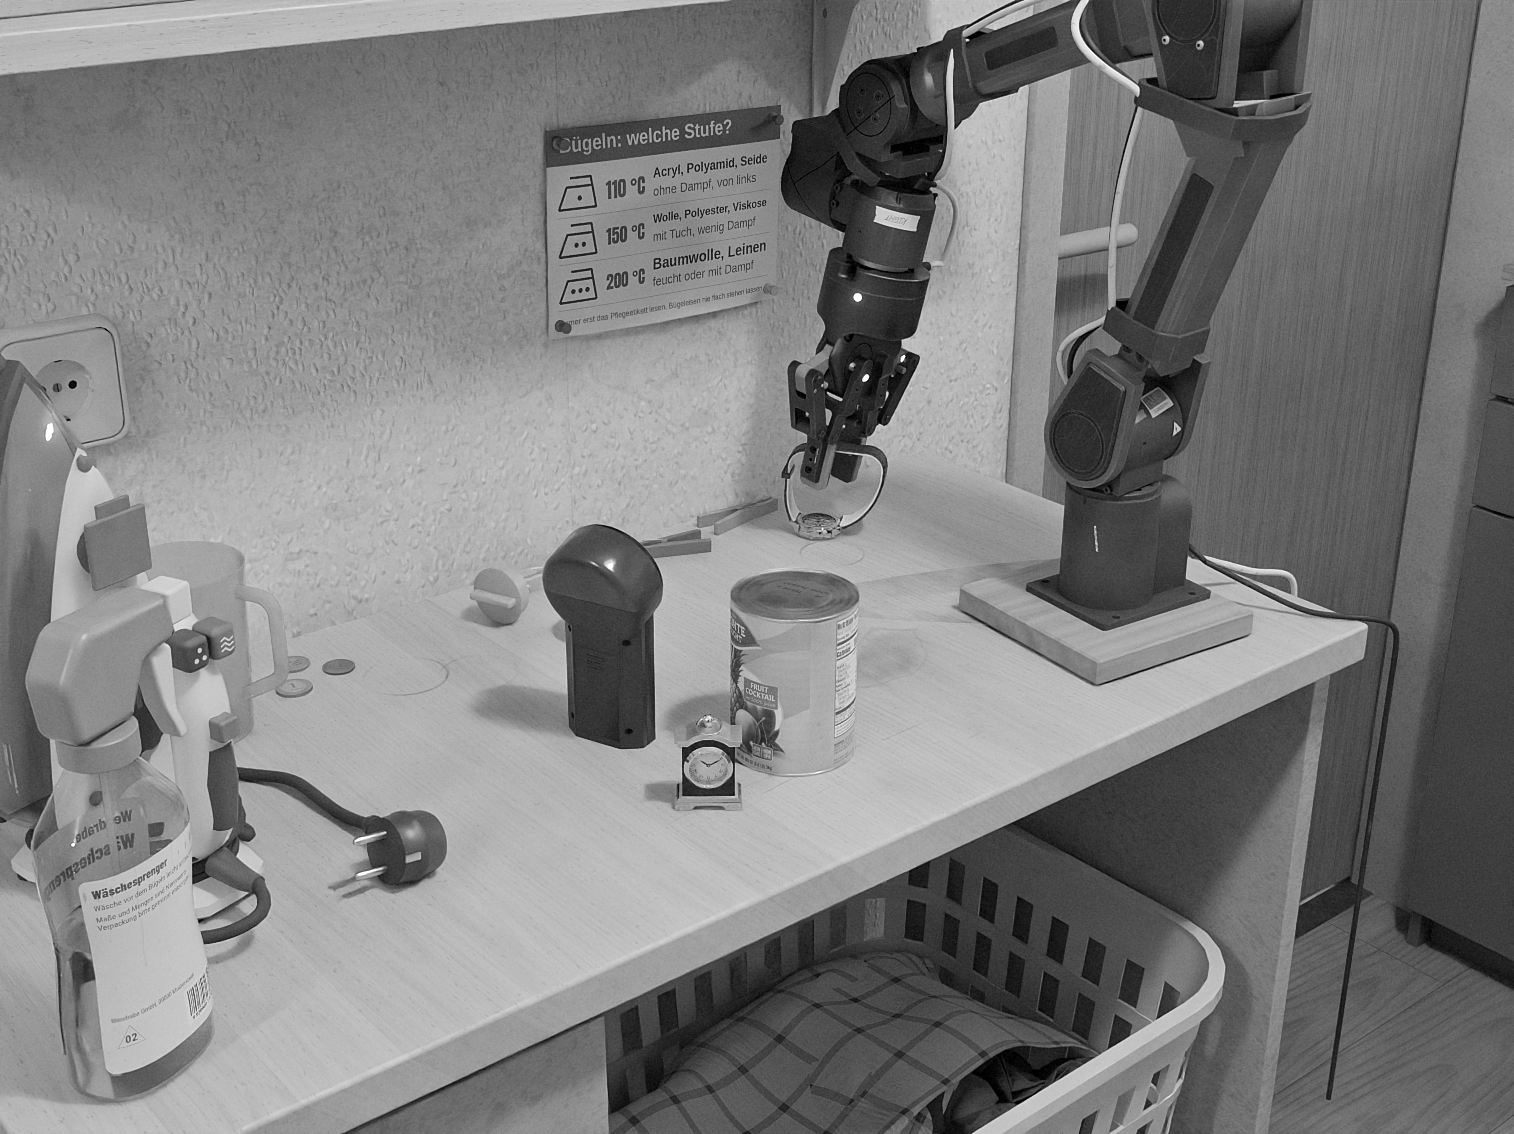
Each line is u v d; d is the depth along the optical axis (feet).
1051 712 4.028
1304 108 3.784
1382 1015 7.834
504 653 4.267
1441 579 7.953
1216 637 4.295
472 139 4.295
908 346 5.368
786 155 4.879
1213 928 4.959
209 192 3.947
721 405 5.001
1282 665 4.246
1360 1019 7.810
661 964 3.284
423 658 4.243
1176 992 5.122
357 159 4.133
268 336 4.130
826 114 4.902
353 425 4.330
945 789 3.736
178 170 3.891
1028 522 4.977
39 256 3.768
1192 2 3.657
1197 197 3.836
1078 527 4.262
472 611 4.466
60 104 3.703
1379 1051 7.623
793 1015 5.071
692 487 5.026
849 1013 5.085
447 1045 3.032
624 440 4.834
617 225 4.590
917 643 4.324
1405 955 8.215
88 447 3.914
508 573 4.348
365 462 4.379
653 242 4.676
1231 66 3.654
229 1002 3.108
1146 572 4.290
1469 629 7.604
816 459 4.729
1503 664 7.524
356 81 4.076
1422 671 8.137
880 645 4.314
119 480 4.018
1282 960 4.827
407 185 4.228
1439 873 8.004
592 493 4.822
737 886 3.423
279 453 4.234
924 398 5.474
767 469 5.175
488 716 3.999
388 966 3.199
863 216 4.506
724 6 4.615
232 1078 2.935
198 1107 2.874
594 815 3.641
